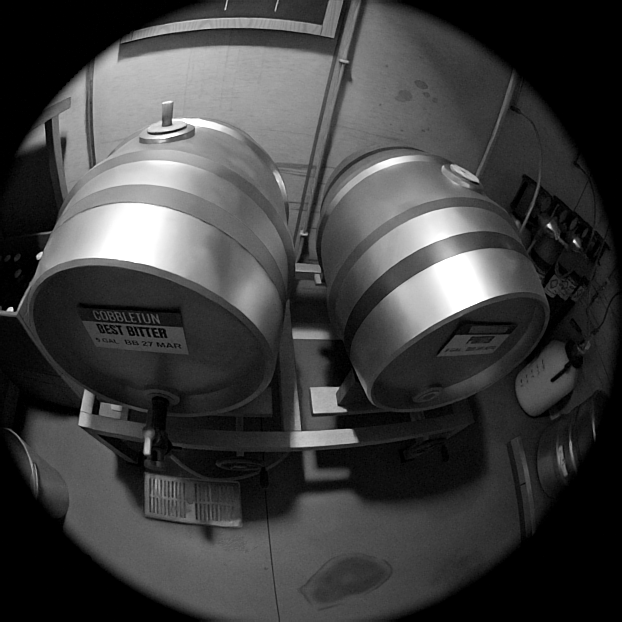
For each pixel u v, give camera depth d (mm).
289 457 856
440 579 565
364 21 375
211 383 410
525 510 689
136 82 432
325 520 730
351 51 445
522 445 875
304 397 1005
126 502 632
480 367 466
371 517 747
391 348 343
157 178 252
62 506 492
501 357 474
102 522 552
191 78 464
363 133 619
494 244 307
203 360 353
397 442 937
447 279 307
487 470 873
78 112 433
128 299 262
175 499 671
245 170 346
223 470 789
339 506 766
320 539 684
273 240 346
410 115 573
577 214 694
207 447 520
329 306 494
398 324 337
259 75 487
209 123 372
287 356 678
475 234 317
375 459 887
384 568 617
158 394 399
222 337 325
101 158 562
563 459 658
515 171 668
